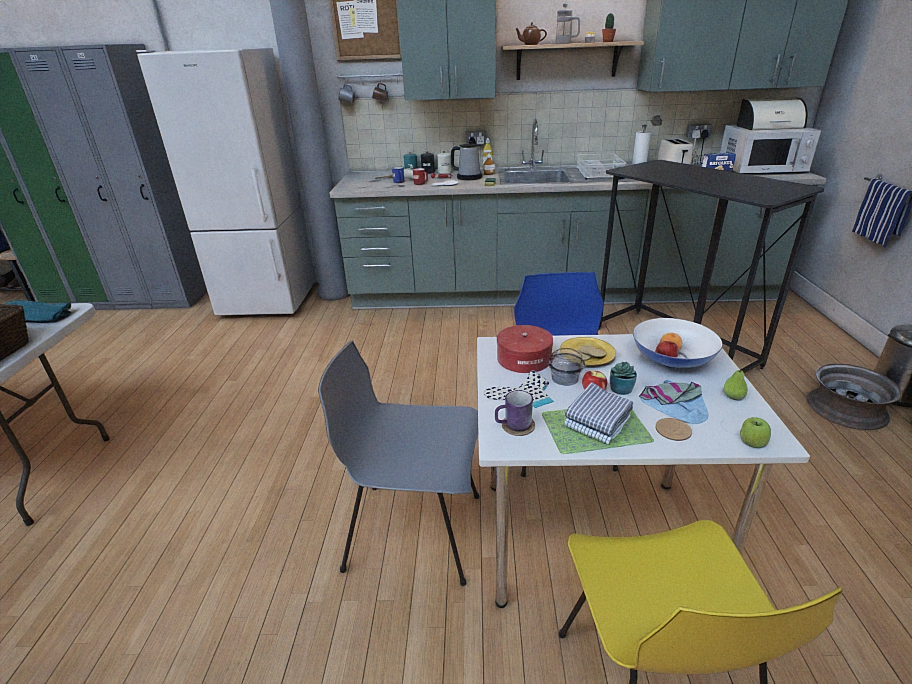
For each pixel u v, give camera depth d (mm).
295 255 3935
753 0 3144
